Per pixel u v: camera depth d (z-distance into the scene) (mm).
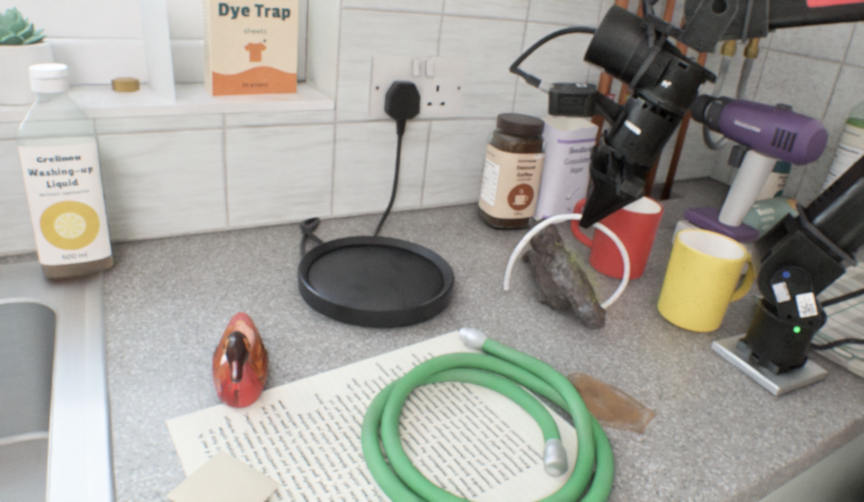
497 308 657
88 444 410
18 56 590
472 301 666
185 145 698
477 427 477
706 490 433
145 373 493
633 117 552
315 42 818
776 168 1011
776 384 551
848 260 505
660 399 532
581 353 591
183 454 416
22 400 604
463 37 819
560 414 502
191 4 764
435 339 588
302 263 662
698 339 635
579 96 560
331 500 395
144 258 677
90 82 733
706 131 936
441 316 630
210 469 399
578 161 881
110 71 740
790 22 468
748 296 744
